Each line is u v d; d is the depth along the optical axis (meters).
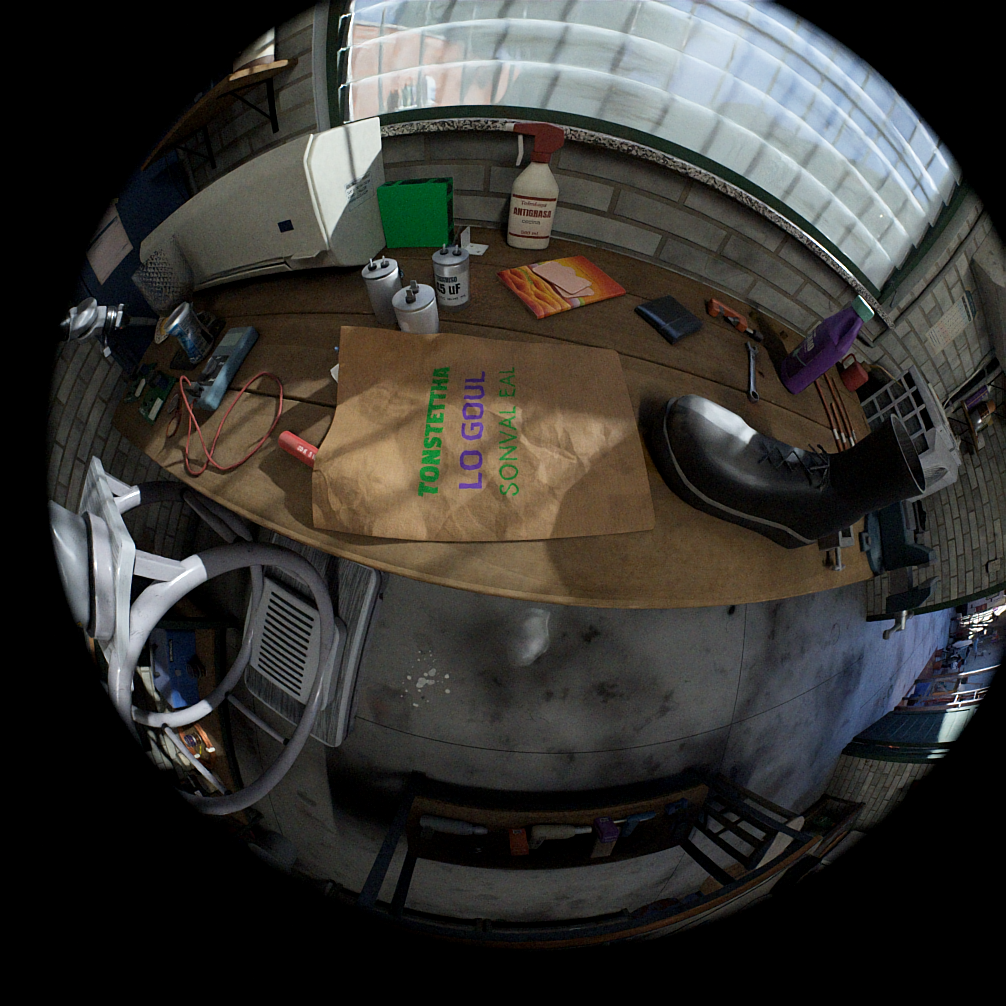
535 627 1.001
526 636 0.981
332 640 0.627
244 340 0.288
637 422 0.356
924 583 0.177
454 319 0.386
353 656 0.683
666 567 0.285
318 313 0.366
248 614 0.568
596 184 0.427
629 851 0.382
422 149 0.355
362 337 0.278
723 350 0.462
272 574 0.716
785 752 0.717
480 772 0.682
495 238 0.503
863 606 1.186
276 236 0.254
